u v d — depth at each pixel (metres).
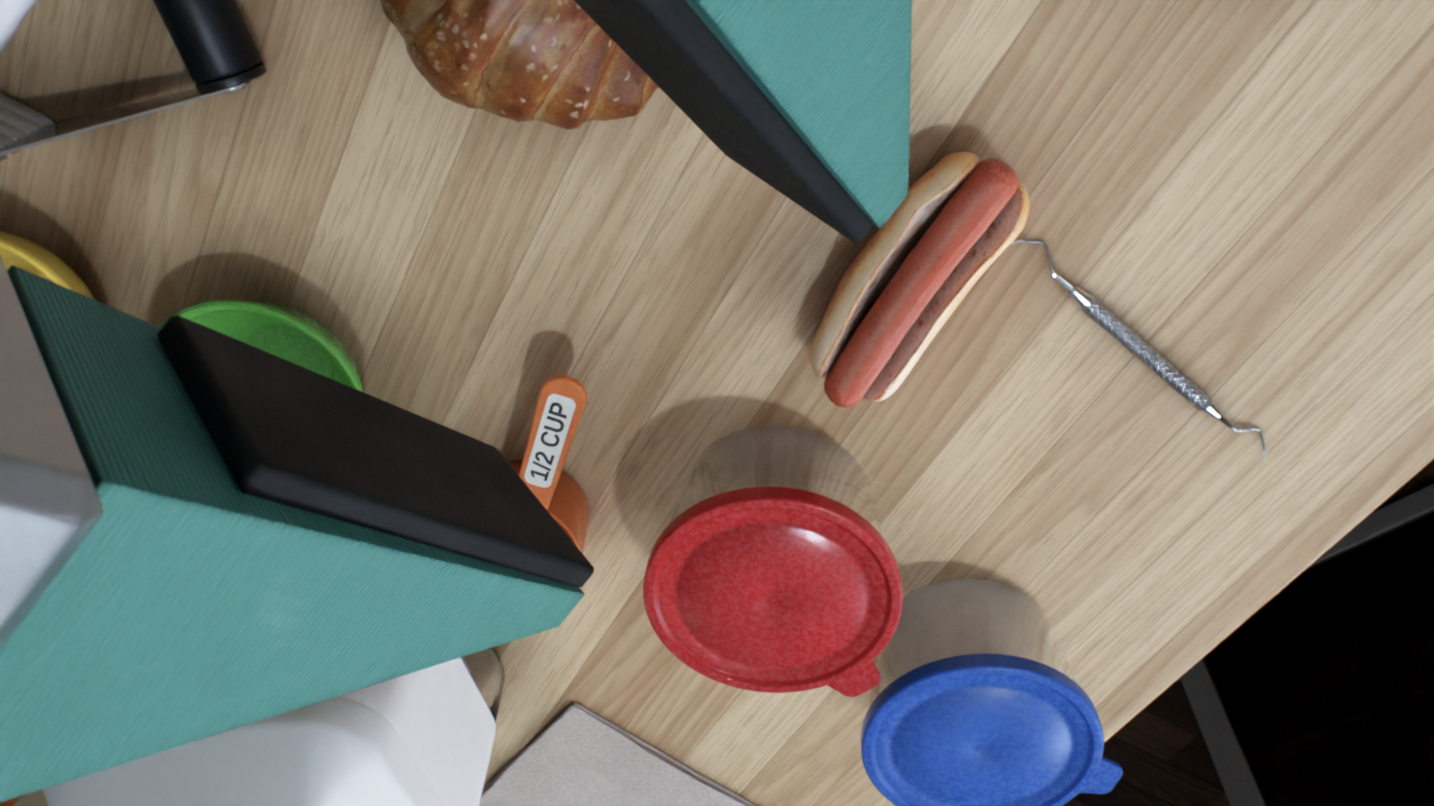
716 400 0.515
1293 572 0.546
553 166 0.457
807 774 0.654
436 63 0.389
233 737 0.454
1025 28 0.414
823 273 0.475
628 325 0.496
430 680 0.511
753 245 0.470
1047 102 0.428
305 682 0.064
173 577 0.053
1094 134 0.434
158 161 0.469
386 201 0.471
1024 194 0.417
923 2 0.411
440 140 0.455
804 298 0.482
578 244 0.476
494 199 0.467
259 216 0.479
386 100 0.447
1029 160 0.441
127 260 0.496
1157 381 0.492
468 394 0.523
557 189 0.463
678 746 0.649
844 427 0.518
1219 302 0.469
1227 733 1.436
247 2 0.429
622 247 0.475
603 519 0.559
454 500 0.071
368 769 0.455
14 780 0.054
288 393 0.066
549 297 0.491
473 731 0.543
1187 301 0.470
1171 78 0.420
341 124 0.454
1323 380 0.486
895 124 0.070
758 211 0.462
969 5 0.411
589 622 0.599
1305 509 0.524
